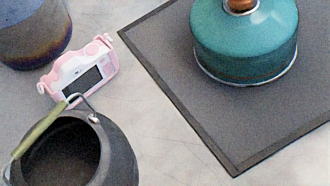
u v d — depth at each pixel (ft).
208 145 1.648
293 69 1.724
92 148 1.778
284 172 1.538
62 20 2.036
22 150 1.393
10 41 1.924
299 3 1.879
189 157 1.653
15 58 2.026
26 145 1.397
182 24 1.985
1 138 1.932
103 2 2.208
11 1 1.940
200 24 1.684
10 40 1.919
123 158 1.562
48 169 1.783
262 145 1.598
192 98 1.771
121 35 2.046
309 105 1.631
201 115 1.721
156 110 1.795
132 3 2.150
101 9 2.185
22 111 1.979
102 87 1.929
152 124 1.766
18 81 2.081
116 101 1.870
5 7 1.929
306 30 1.800
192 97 1.774
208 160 1.628
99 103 1.888
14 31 1.877
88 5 2.226
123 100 1.863
